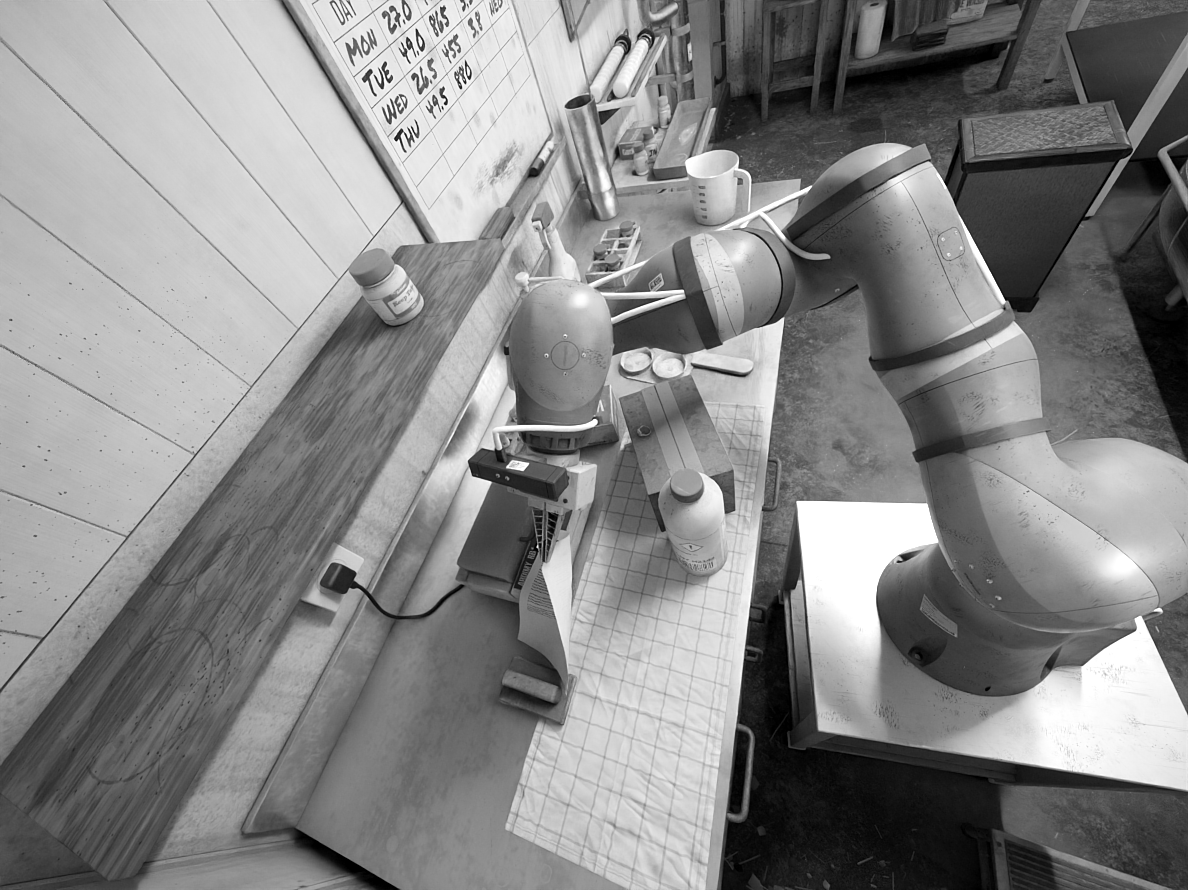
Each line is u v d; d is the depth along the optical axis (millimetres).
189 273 527
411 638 824
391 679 793
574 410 567
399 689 780
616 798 621
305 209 641
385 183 758
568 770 652
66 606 462
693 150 1453
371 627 801
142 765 394
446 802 671
